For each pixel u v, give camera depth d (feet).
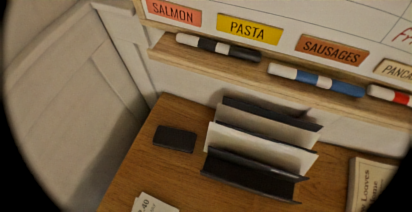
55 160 1.119
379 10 0.597
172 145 1.444
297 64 0.912
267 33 0.826
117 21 1.174
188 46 0.986
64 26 0.921
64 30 0.928
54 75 0.980
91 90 1.346
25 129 0.841
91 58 1.248
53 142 1.087
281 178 1.333
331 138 1.476
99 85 1.418
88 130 1.405
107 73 1.431
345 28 0.700
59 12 0.946
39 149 0.978
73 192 1.331
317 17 0.710
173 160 1.445
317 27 0.742
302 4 0.693
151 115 1.679
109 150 1.752
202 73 0.903
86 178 1.481
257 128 1.417
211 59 0.934
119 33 1.271
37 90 0.891
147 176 1.359
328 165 1.430
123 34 1.264
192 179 1.362
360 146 1.430
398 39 0.640
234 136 1.323
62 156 1.180
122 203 1.225
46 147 1.033
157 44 0.988
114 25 1.219
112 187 1.288
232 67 0.905
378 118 0.720
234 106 1.383
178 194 1.291
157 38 1.225
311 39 0.771
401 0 0.536
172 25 1.015
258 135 1.246
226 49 0.911
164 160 1.441
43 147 1.009
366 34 0.683
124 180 1.328
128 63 1.575
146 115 2.302
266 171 1.292
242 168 1.411
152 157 1.451
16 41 0.748
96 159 1.577
